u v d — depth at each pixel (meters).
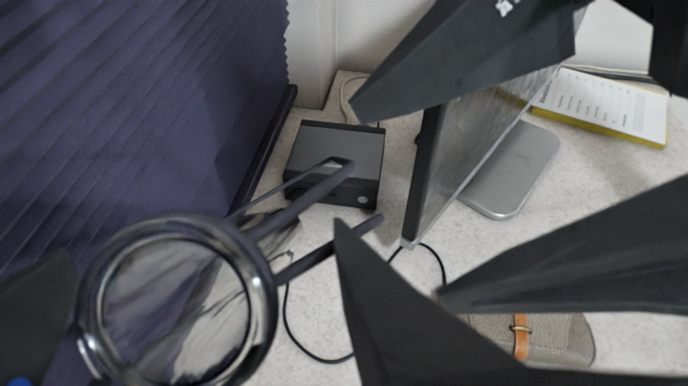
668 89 0.113
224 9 0.420
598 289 0.093
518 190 0.634
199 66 0.393
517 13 0.135
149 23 0.310
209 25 0.397
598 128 0.737
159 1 0.312
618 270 0.092
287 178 0.595
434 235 0.593
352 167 0.127
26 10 0.209
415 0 0.740
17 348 0.089
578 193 0.648
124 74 0.291
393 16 0.766
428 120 0.380
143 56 0.308
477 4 0.128
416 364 0.054
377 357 0.057
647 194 0.076
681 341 0.498
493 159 0.676
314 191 0.106
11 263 0.224
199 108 0.403
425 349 0.057
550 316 0.487
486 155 0.601
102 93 0.272
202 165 0.430
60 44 0.235
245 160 0.561
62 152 0.245
